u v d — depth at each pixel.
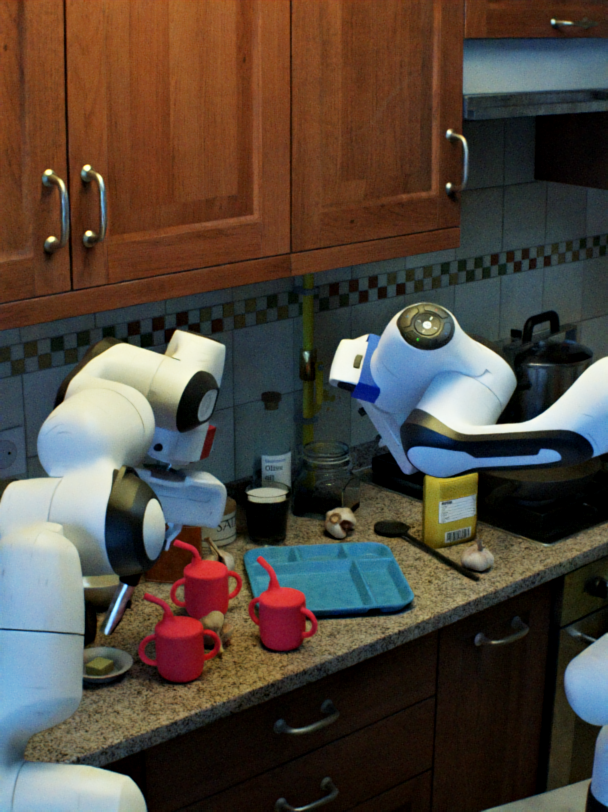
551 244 3.254
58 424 1.584
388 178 2.402
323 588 2.388
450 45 2.428
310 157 2.272
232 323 2.665
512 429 1.677
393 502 2.784
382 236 2.420
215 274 2.197
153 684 2.061
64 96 1.941
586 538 2.600
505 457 1.693
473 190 3.031
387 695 2.307
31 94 1.905
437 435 1.724
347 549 2.504
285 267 2.290
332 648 2.178
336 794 2.220
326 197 2.324
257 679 2.079
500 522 2.664
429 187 2.482
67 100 1.947
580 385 1.643
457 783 2.512
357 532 2.635
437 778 2.455
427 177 2.471
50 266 1.992
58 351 2.421
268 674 2.095
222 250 2.195
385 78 2.344
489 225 3.091
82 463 1.578
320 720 2.161
